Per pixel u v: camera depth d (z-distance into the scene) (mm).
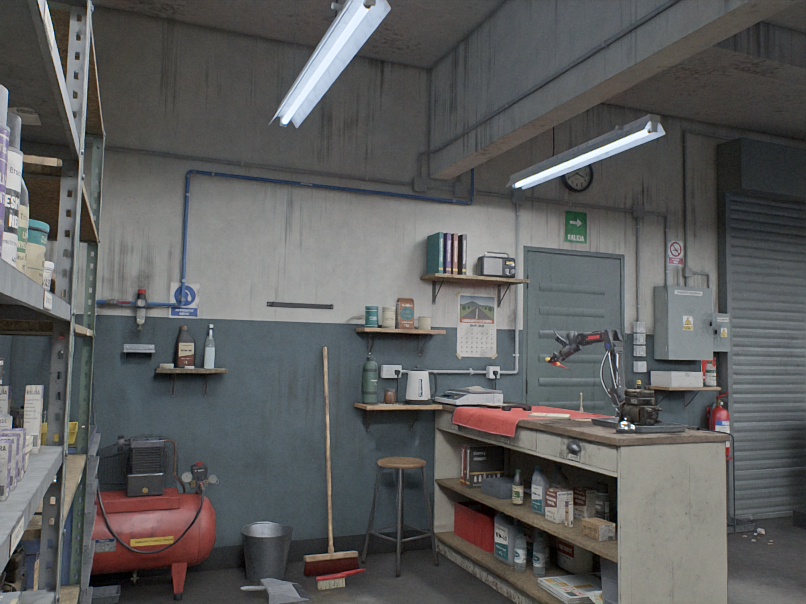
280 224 4125
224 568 3889
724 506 2931
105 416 3699
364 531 4215
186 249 3860
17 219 803
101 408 3694
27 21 820
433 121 4484
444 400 4254
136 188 3826
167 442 3811
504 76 3638
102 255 3739
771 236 5673
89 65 1669
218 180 4000
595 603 2942
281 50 4190
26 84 1020
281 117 3139
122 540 3283
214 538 3528
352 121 4340
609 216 5072
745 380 5421
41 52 907
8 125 790
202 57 4006
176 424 3835
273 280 4090
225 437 3932
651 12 2578
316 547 4096
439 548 4304
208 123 3997
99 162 2243
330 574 3835
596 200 5035
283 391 4074
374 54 4355
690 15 2422
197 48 3998
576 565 3555
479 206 4656
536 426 3260
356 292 4285
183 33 3972
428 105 4552
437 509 4336
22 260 887
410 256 4440
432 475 4410
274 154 4136
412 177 4477
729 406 5302
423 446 4398
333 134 4287
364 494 4229
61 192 1324
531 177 4053
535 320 4777
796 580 3899
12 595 987
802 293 5750
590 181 4996
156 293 3834
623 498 2732
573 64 3033
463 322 4557
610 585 2889
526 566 3674
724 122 5483
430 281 4484
